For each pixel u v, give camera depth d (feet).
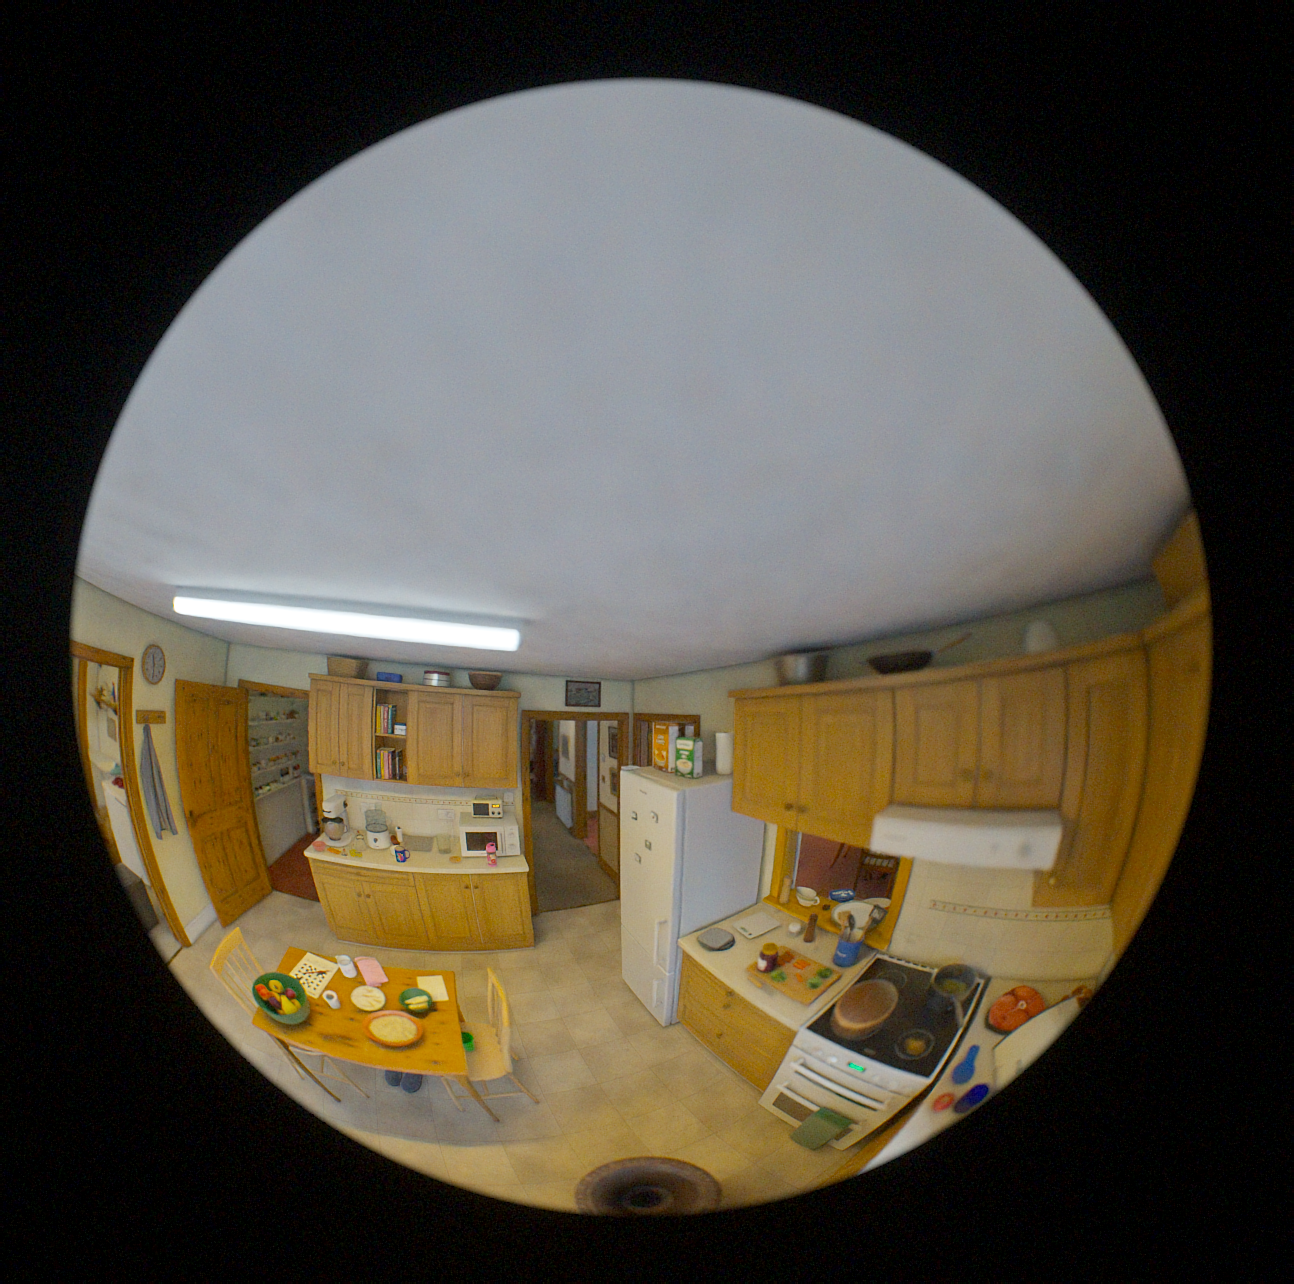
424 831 6.952
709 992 3.209
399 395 0.605
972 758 1.953
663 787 4.826
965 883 2.003
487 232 0.219
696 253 0.321
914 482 0.926
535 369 0.640
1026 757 1.423
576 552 1.791
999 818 1.426
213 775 2.793
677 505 1.334
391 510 1.183
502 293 0.391
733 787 4.921
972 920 1.645
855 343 0.463
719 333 0.534
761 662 6.065
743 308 0.451
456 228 0.183
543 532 1.553
